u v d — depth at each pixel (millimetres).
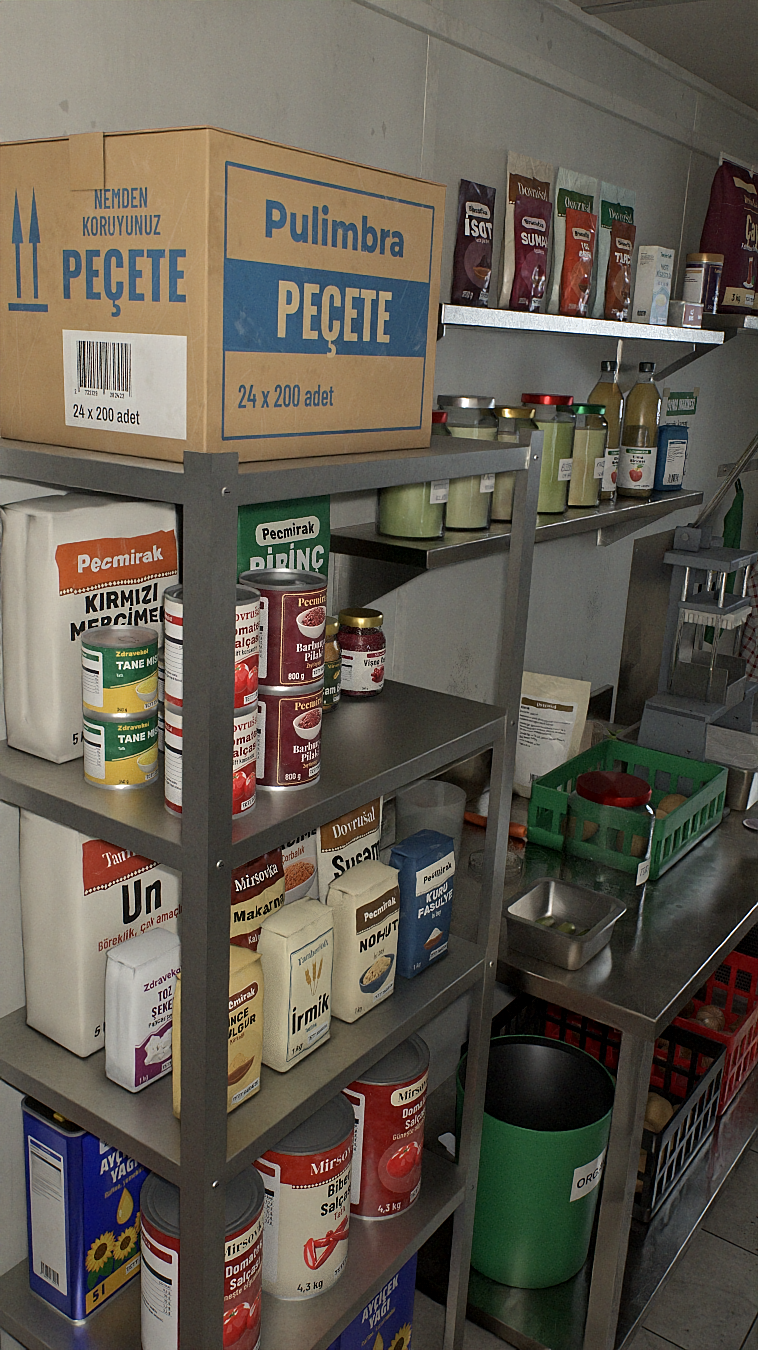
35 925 1433
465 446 1460
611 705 2984
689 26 2291
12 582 1328
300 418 1201
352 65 1730
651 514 2467
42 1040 1467
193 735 1109
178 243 1064
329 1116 1603
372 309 1262
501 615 2473
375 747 1458
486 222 1792
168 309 1086
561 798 2183
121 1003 1345
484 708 1637
